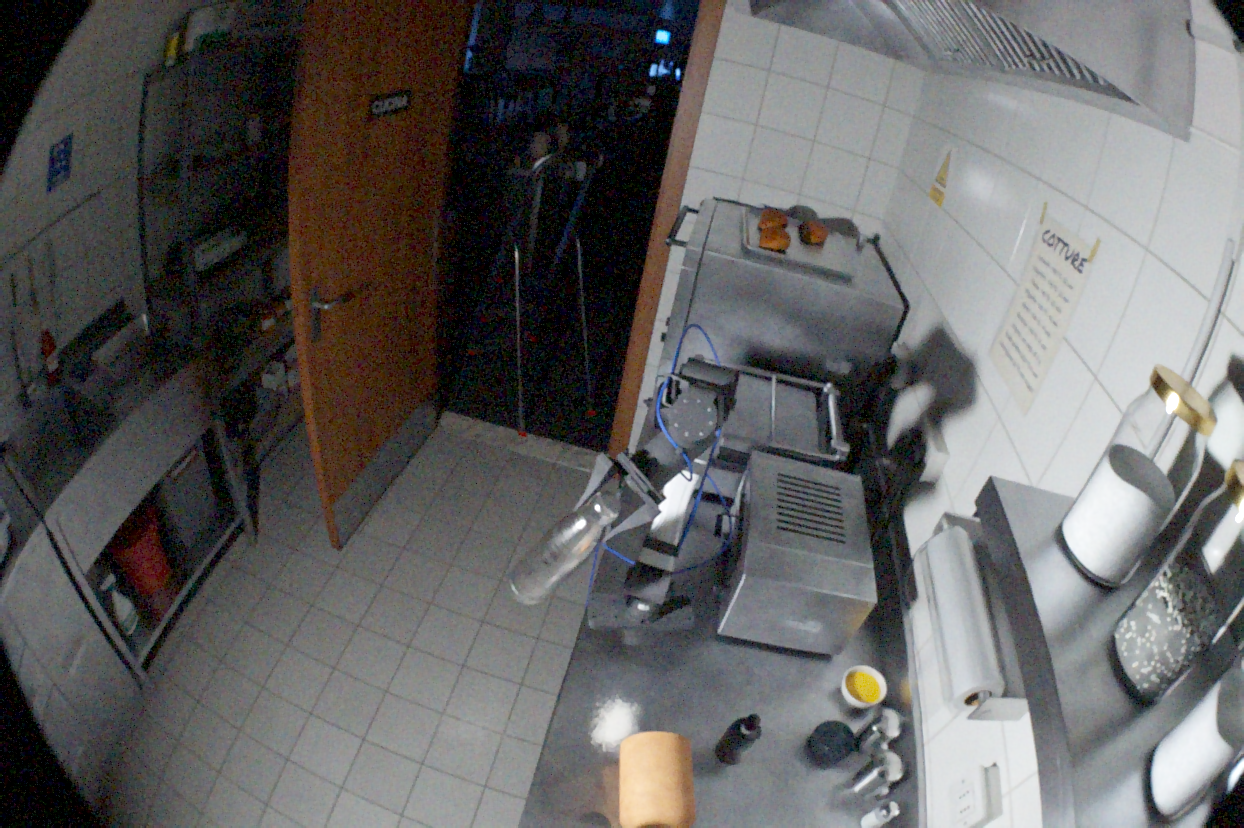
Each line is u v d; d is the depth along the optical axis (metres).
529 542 2.407
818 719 0.996
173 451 1.434
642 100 7.976
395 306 2.137
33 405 1.044
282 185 2.286
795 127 1.917
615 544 1.280
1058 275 0.823
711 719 0.971
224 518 1.845
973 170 1.248
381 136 1.664
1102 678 0.312
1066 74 0.611
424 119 1.878
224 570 1.872
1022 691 0.649
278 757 1.373
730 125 1.952
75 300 1.256
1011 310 0.984
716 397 0.787
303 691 1.607
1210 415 0.318
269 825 1.154
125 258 1.500
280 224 2.144
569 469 2.816
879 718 0.911
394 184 1.851
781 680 1.062
